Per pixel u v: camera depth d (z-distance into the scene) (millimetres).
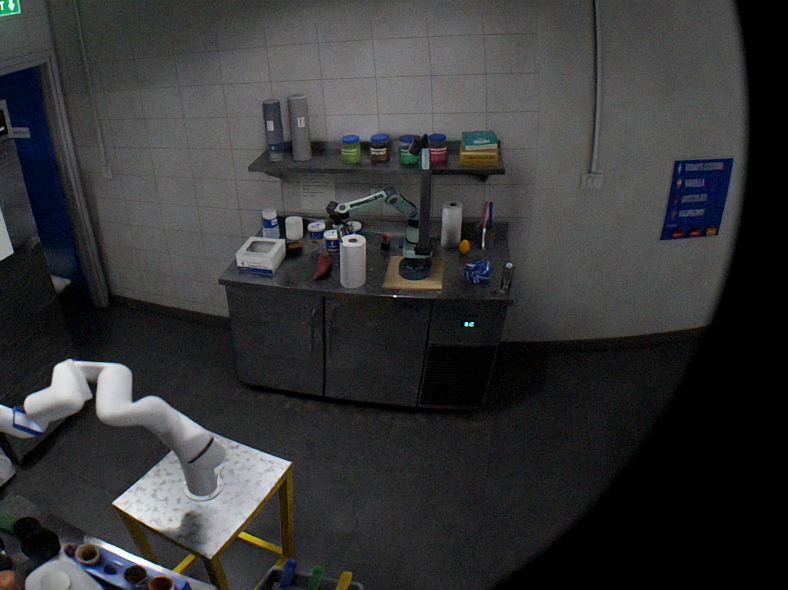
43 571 707
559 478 1402
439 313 1998
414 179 2539
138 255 3689
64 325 2573
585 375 1967
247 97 2905
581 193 2051
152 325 3622
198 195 3264
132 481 2133
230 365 3037
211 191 3206
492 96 2214
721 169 1494
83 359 3274
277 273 2481
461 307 1936
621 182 1906
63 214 3757
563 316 2216
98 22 3277
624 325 1986
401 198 1986
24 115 3669
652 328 1866
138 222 3591
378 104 2538
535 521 1236
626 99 1811
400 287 2106
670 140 1691
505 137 2226
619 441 1389
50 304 2494
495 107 2219
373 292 2139
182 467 1186
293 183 2909
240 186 3091
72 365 1104
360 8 2447
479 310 1893
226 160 3089
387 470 1910
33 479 2147
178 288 3589
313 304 2316
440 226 2492
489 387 2234
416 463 1894
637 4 1660
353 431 2249
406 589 1177
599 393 1780
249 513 1115
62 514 1899
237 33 2825
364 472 1942
